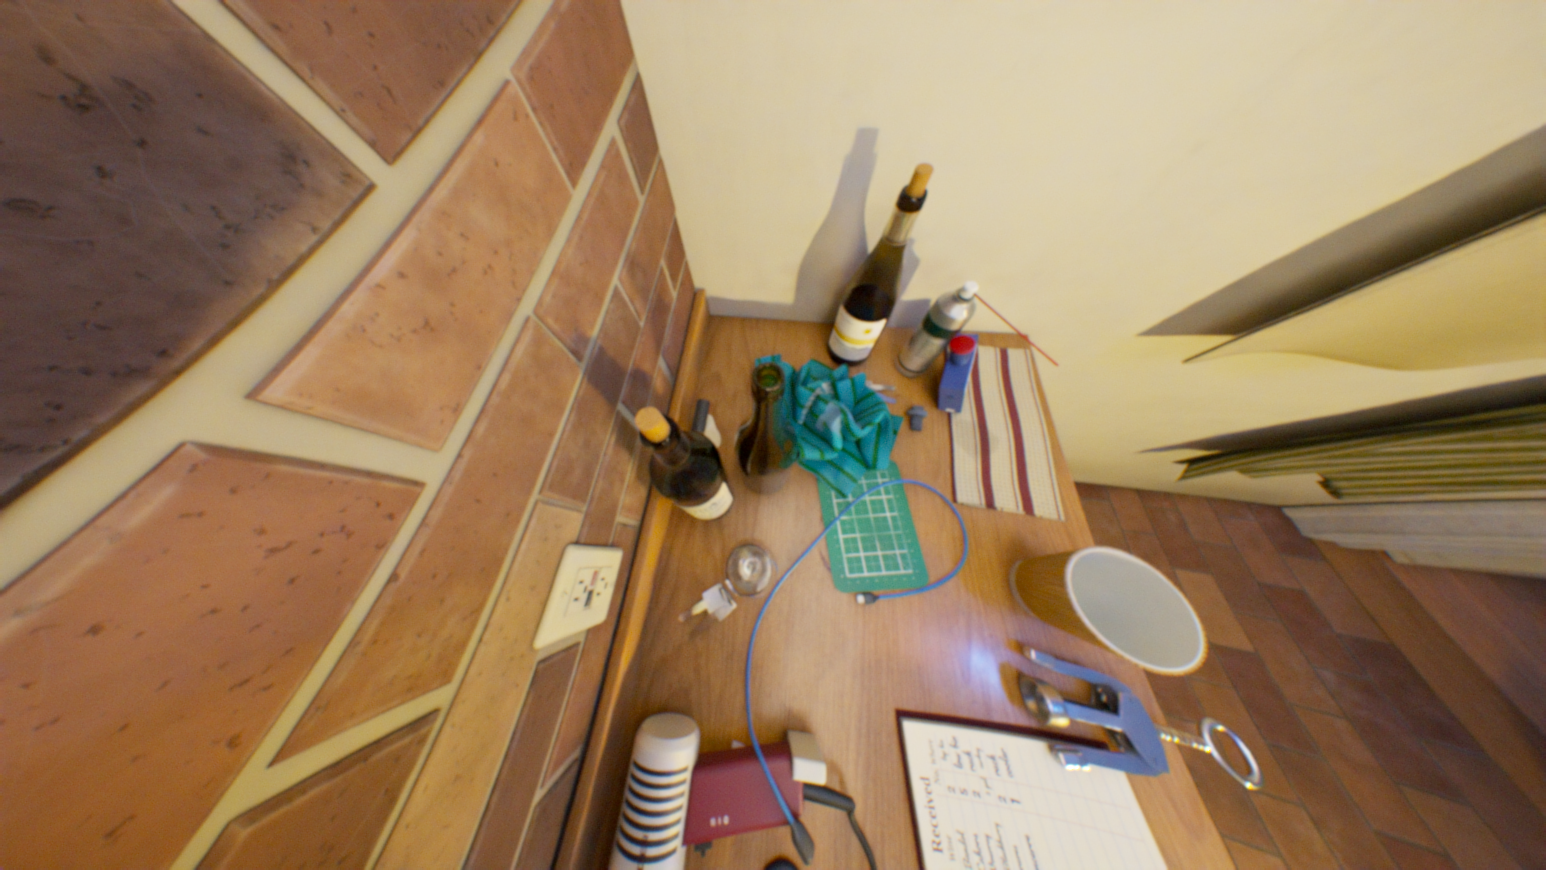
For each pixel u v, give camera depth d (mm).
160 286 102
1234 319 573
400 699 171
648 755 353
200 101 108
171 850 121
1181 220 439
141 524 104
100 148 97
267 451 122
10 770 99
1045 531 491
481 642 211
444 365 169
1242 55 323
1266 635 1194
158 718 113
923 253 502
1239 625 1203
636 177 357
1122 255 482
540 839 304
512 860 273
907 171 405
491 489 202
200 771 122
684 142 403
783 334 650
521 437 221
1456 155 391
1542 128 378
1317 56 327
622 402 365
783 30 316
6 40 91
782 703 419
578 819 338
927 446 548
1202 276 506
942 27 307
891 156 393
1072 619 369
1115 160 385
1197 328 594
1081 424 941
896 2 298
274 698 131
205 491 111
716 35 323
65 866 108
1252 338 520
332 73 131
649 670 436
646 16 320
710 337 652
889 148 386
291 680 134
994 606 455
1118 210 430
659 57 341
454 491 180
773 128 380
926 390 590
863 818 381
